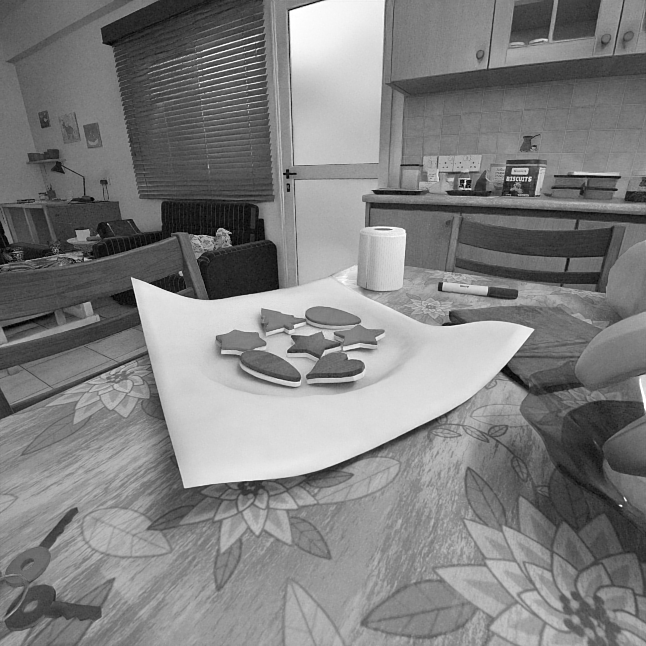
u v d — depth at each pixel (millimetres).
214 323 523
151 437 325
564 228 1331
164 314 478
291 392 383
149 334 446
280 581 206
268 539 231
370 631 181
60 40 3472
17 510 248
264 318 539
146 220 3692
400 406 325
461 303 665
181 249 719
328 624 184
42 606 187
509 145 1810
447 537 231
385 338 506
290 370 398
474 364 364
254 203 2847
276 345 486
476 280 813
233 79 2475
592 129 1610
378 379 402
